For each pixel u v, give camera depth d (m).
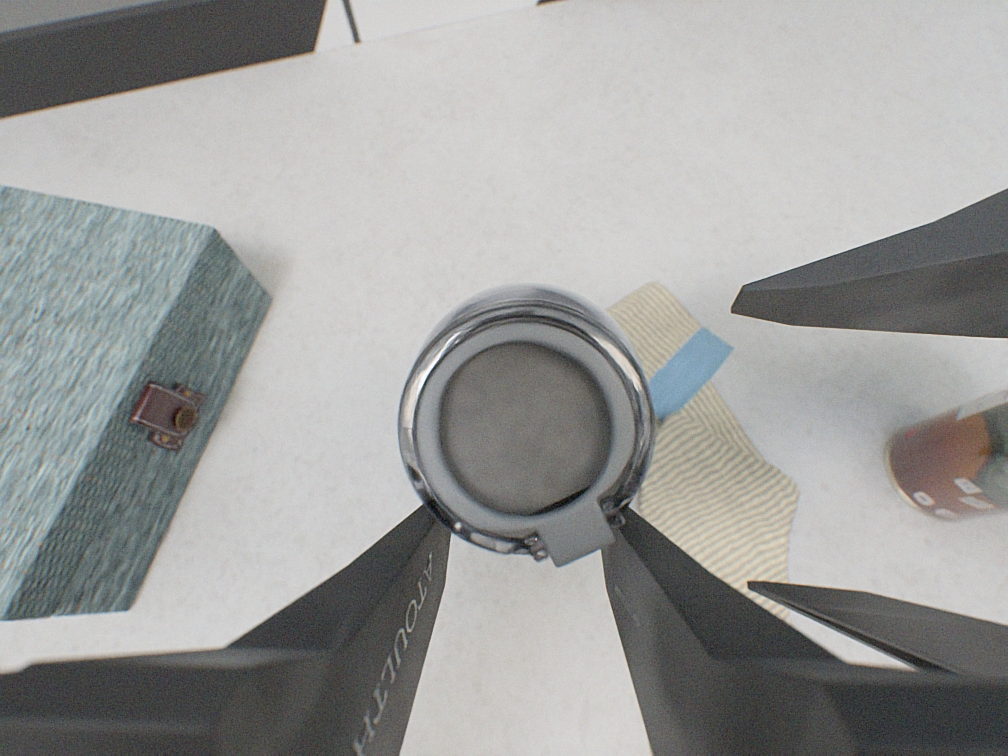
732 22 0.512
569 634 0.311
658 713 0.085
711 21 0.513
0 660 0.312
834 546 0.326
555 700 0.298
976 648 0.079
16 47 0.438
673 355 0.369
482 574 0.324
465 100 0.480
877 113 0.462
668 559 0.089
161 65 0.481
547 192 0.437
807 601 0.088
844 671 0.053
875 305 0.116
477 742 0.291
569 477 0.093
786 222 0.420
